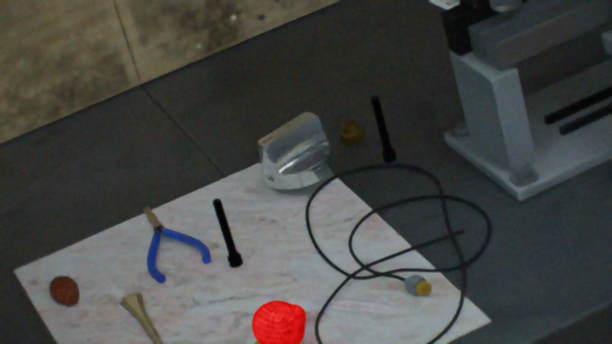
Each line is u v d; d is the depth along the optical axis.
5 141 1.851
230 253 1.524
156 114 1.826
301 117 1.608
